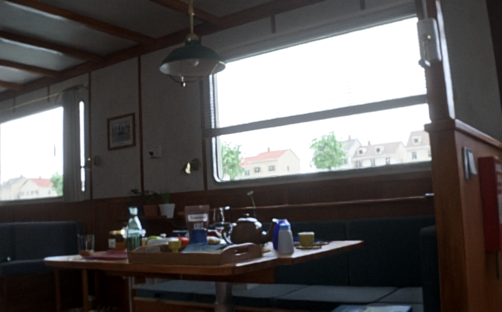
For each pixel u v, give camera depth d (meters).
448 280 1.199
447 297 1.196
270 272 1.821
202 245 1.967
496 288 1.537
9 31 3.521
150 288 3.050
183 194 3.649
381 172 2.844
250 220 1.991
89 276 4.053
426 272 1.460
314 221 2.939
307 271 2.925
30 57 4.147
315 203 3.065
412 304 2.114
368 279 2.716
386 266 2.661
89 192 4.267
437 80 1.241
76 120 4.265
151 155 3.799
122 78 4.127
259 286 2.872
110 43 3.960
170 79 3.817
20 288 3.534
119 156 4.079
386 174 2.816
